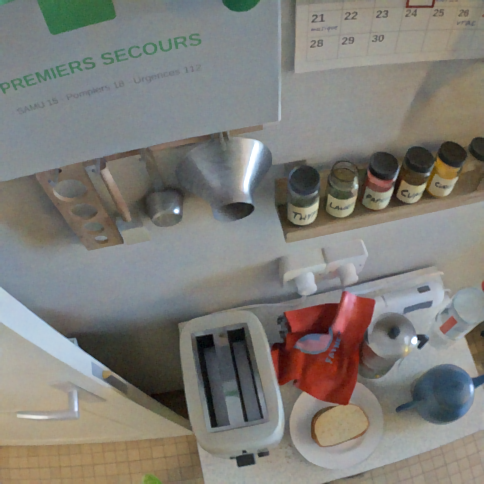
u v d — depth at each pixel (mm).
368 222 608
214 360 789
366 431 787
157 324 983
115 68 277
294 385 851
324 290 1001
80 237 588
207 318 761
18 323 454
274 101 334
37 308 806
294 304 911
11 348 489
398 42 419
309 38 402
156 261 735
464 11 389
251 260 798
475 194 605
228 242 727
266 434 645
